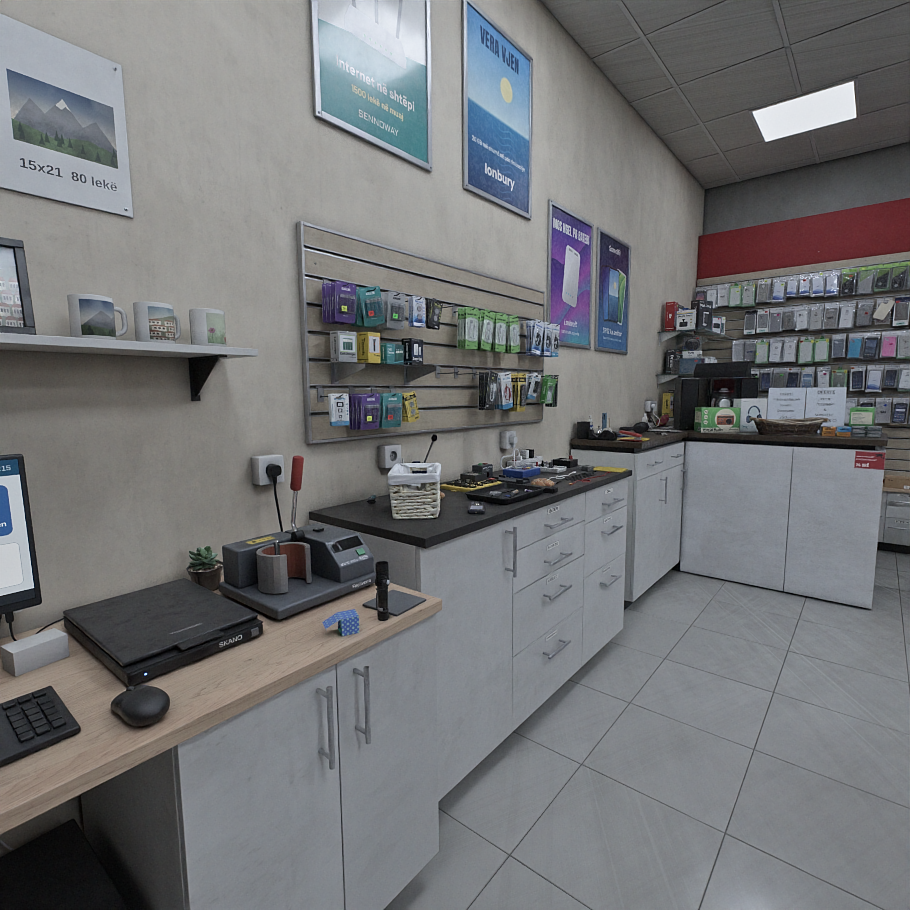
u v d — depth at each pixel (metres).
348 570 1.306
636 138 3.602
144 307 1.173
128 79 1.223
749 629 2.792
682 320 4.080
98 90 1.174
